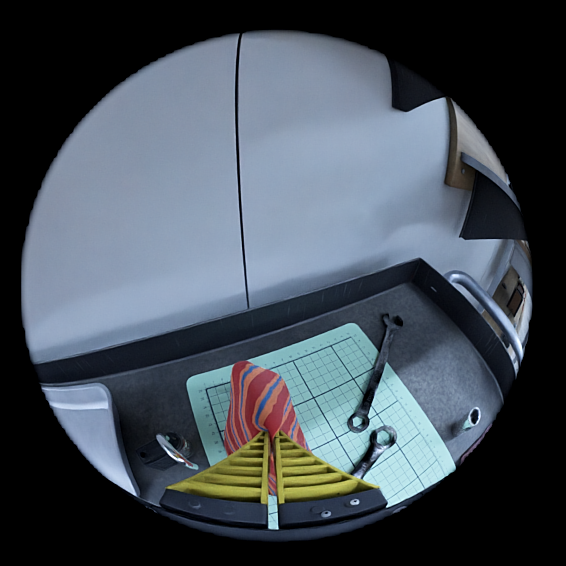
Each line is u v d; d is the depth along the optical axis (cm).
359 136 21.3
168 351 24.0
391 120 20.8
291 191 23.0
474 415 15.1
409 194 29.8
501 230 29.4
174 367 24.6
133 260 20.4
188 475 15.3
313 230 27.3
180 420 19.8
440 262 48.6
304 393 22.6
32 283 14.2
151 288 23.2
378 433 18.6
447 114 21.4
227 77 13.2
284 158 20.4
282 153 19.9
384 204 29.2
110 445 14.7
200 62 11.0
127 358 22.0
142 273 21.7
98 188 14.6
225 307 29.4
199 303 27.3
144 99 11.5
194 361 25.4
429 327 29.1
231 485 6.7
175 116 14.0
